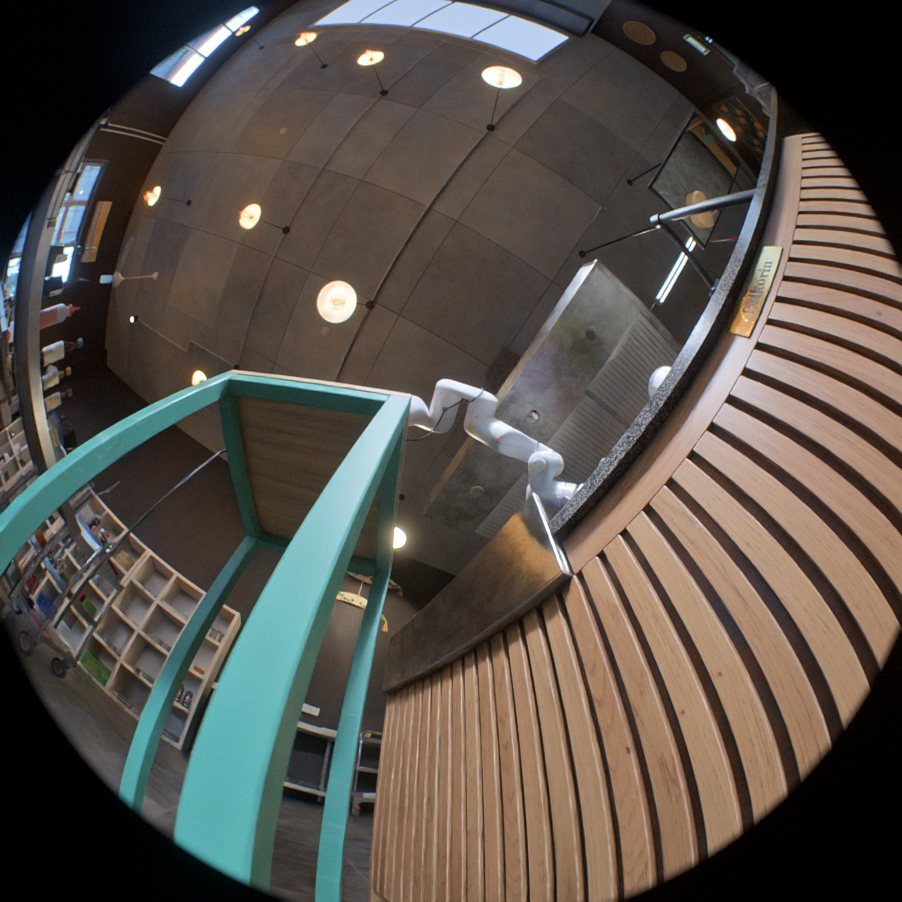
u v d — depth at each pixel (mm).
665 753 103
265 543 447
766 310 192
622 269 2532
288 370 3106
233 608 2215
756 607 124
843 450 81
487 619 454
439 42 966
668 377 332
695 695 126
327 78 1215
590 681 237
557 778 163
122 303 2306
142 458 2549
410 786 304
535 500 523
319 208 2250
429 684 512
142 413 179
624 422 1239
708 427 262
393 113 1686
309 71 1058
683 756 90
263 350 2976
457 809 200
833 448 94
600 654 251
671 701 147
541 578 396
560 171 2044
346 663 2497
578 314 1031
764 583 133
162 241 2024
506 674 359
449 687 450
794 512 124
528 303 2790
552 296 2743
